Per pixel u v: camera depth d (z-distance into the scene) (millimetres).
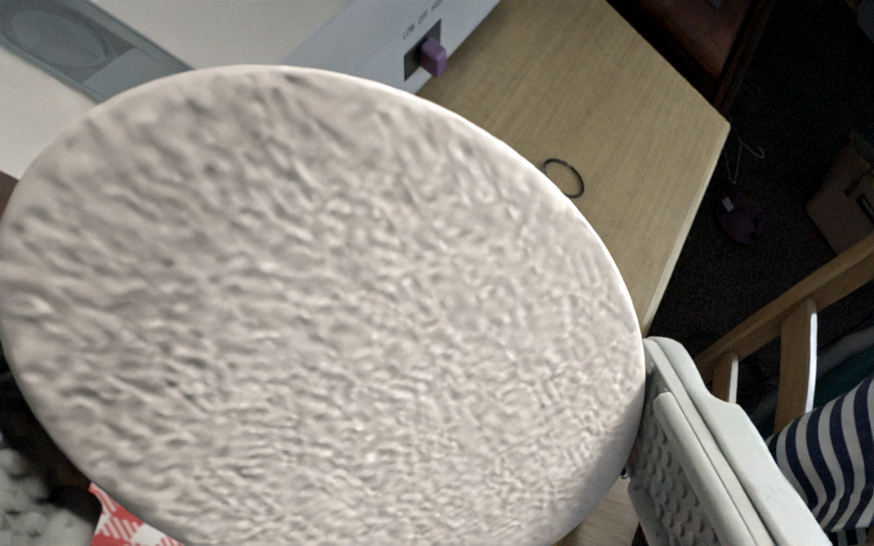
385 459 74
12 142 141
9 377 54
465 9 296
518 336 74
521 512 94
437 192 59
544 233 68
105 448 56
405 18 245
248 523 68
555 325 76
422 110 54
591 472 98
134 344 52
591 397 88
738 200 1580
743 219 1554
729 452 80
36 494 55
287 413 63
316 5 197
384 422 71
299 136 50
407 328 65
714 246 1516
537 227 67
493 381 76
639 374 91
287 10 190
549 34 371
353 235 57
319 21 196
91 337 50
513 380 78
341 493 73
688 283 1421
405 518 81
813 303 505
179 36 169
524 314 73
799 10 2141
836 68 2222
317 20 196
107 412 54
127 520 196
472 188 61
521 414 82
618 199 375
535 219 66
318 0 197
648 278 375
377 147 54
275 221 53
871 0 2363
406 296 63
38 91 146
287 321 58
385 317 63
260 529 70
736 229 1528
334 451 69
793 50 2039
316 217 54
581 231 70
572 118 367
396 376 68
